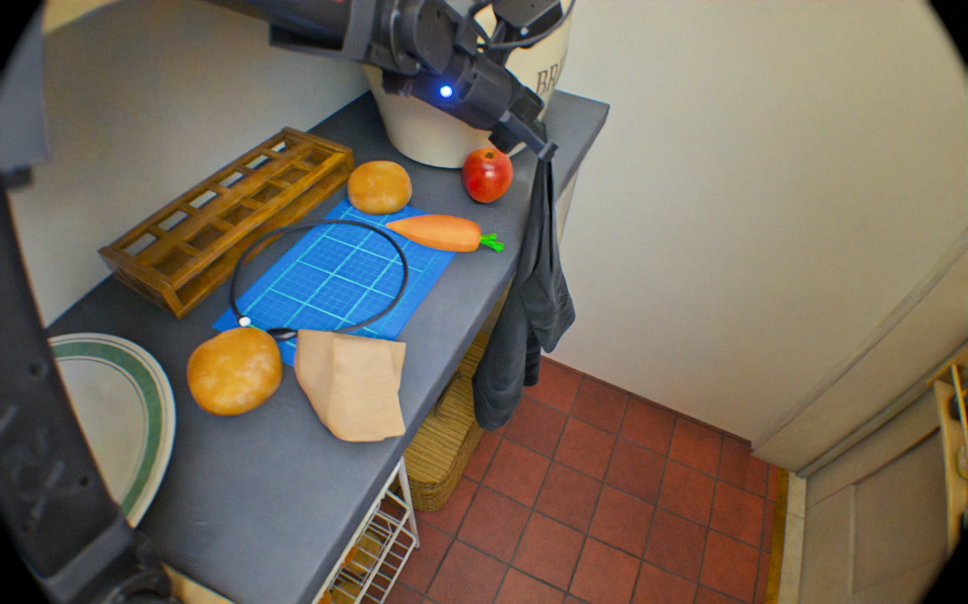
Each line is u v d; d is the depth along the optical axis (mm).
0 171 94
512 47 359
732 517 1199
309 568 331
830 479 1145
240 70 579
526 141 396
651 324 1218
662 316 1183
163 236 494
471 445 1217
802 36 659
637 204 999
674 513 1202
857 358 971
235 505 356
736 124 798
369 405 405
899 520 836
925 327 820
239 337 411
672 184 932
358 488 375
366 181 579
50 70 366
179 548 329
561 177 694
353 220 583
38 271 428
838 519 1037
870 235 810
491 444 1303
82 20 374
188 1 472
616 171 968
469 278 542
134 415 385
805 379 1109
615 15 765
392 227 539
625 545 1142
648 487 1247
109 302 481
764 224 899
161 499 352
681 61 769
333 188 625
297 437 400
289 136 644
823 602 942
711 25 710
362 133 741
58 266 448
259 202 543
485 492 1213
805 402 1126
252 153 609
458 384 1166
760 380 1180
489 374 756
